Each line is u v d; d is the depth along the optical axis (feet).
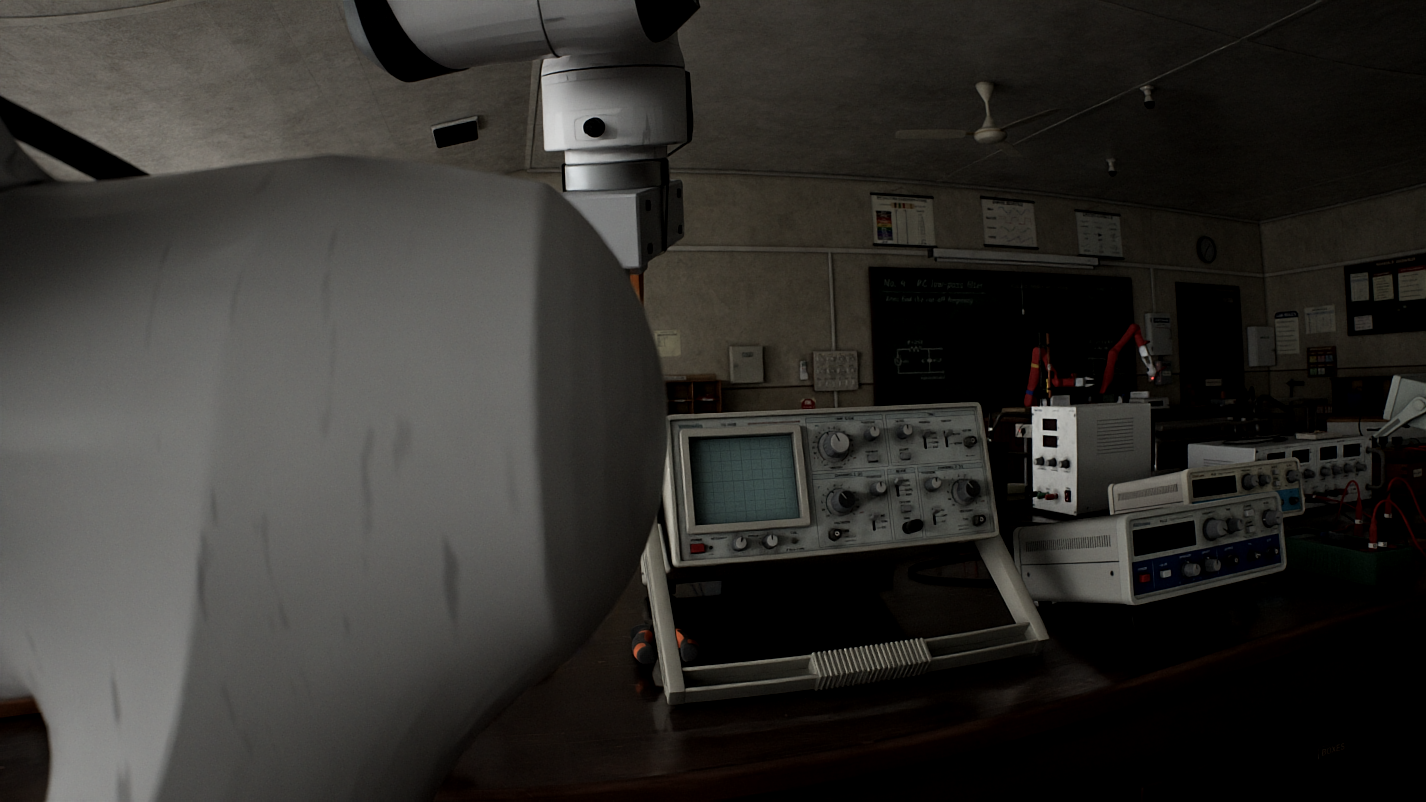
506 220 0.417
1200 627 2.538
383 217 0.393
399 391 0.360
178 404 0.330
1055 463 5.150
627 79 1.435
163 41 8.702
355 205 0.394
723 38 13.316
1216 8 10.980
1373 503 4.414
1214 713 2.330
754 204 22.462
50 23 7.717
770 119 17.900
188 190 0.392
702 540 2.535
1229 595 2.866
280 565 0.344
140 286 0.343
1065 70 14.335
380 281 0.371
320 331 0.353
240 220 0.370
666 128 1.505
